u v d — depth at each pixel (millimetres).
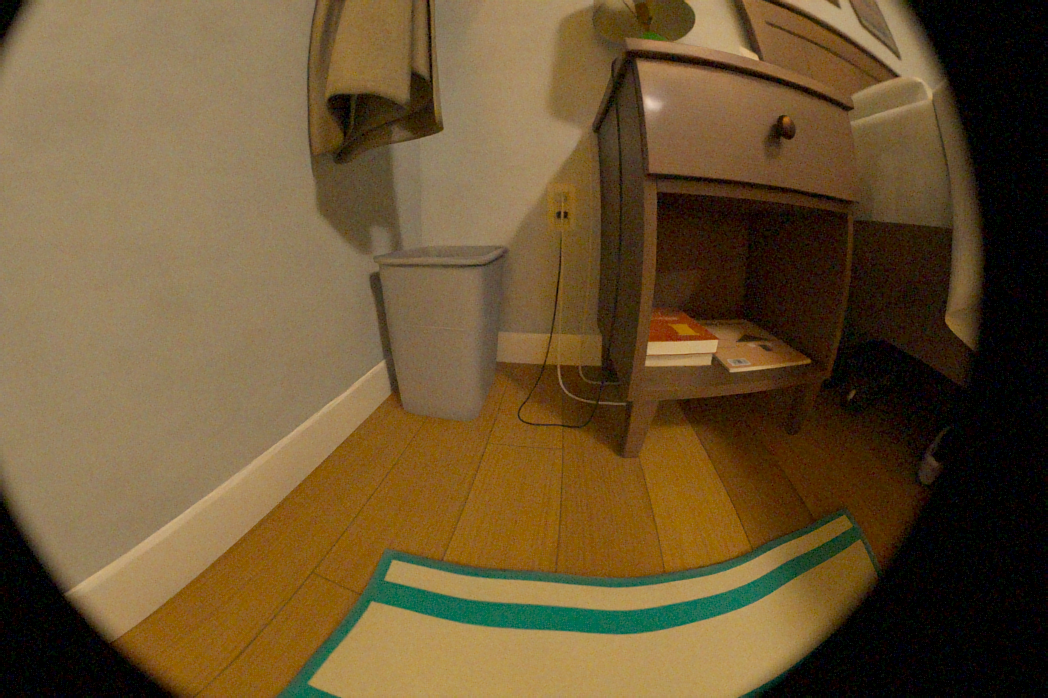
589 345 763
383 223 649
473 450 474
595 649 120
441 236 832
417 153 799
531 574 230
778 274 467
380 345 641
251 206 326
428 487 387
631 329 404
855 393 262
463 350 524
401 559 253
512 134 748
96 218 138
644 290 365
